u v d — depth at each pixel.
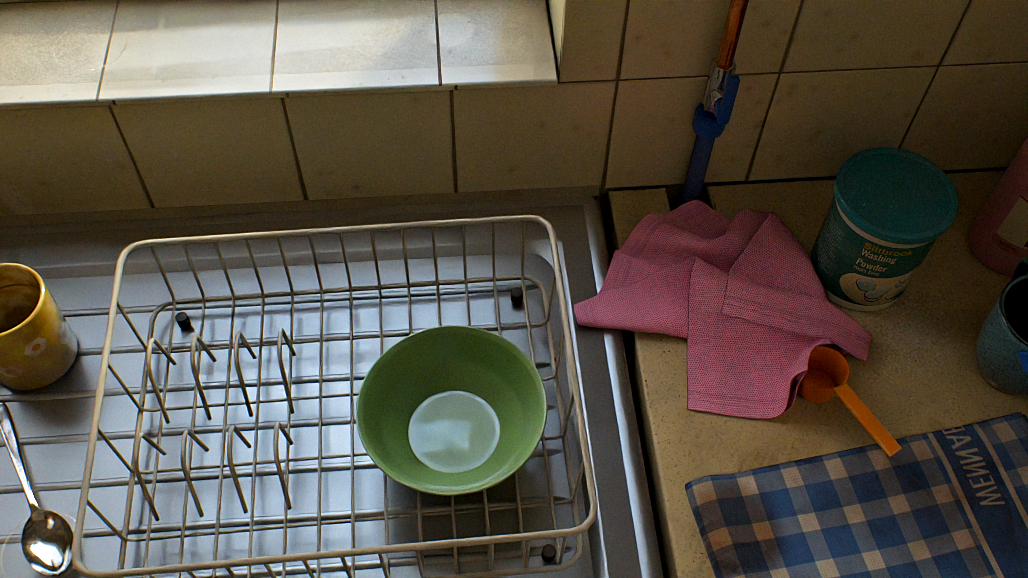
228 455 0.785
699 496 0.850
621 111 0.965
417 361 0.881
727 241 0.986
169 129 0.934
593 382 0.925
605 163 1.028
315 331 0.958
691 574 0.822
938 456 0.882
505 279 0.976
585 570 0.830
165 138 0.943
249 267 1.000
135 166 0.973
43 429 0.893
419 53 0.928
